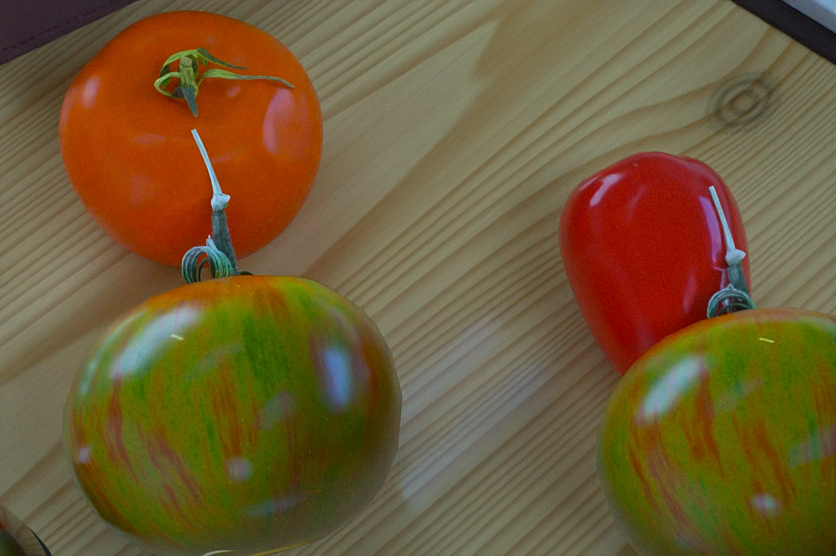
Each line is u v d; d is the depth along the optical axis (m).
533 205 0.718
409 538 0.660
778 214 0.713
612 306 0.656
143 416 0.598
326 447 0.602
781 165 0.723
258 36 0.682
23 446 0.679
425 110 0.738
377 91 0.742
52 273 0.710
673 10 0.756
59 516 0.667
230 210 0.663
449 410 0.681
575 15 0.756
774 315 0.609
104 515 0.618
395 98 0.741
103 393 0.607
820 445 0.583
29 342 0.697
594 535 0.658
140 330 0.612
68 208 0.722
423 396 0.684
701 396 0.591
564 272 0.705
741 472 0.584
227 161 0.657
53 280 0.709
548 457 0.672
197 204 0.659
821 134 0.728
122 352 0.609
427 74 0.745
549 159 0.727
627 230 0.654
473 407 0.681
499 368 0.688
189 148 0.656
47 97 0.745
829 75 0.740
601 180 0.664
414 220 0.716
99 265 0.711
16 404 0.686
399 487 0.668
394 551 0.658
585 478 0.668
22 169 0.731
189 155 0.656
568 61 0.746
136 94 0.668
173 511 0.603
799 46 0.747
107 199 0.665
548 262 0.707
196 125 0.661
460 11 0.758
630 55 0.747
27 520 0.666
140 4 0.764
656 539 0.601
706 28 0.751
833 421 0.585
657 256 0.651
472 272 0.706
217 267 0.639
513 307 0.699
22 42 0.735
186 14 0.685
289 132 0.671
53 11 0.731
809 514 0.585
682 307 0.650
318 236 0.714
